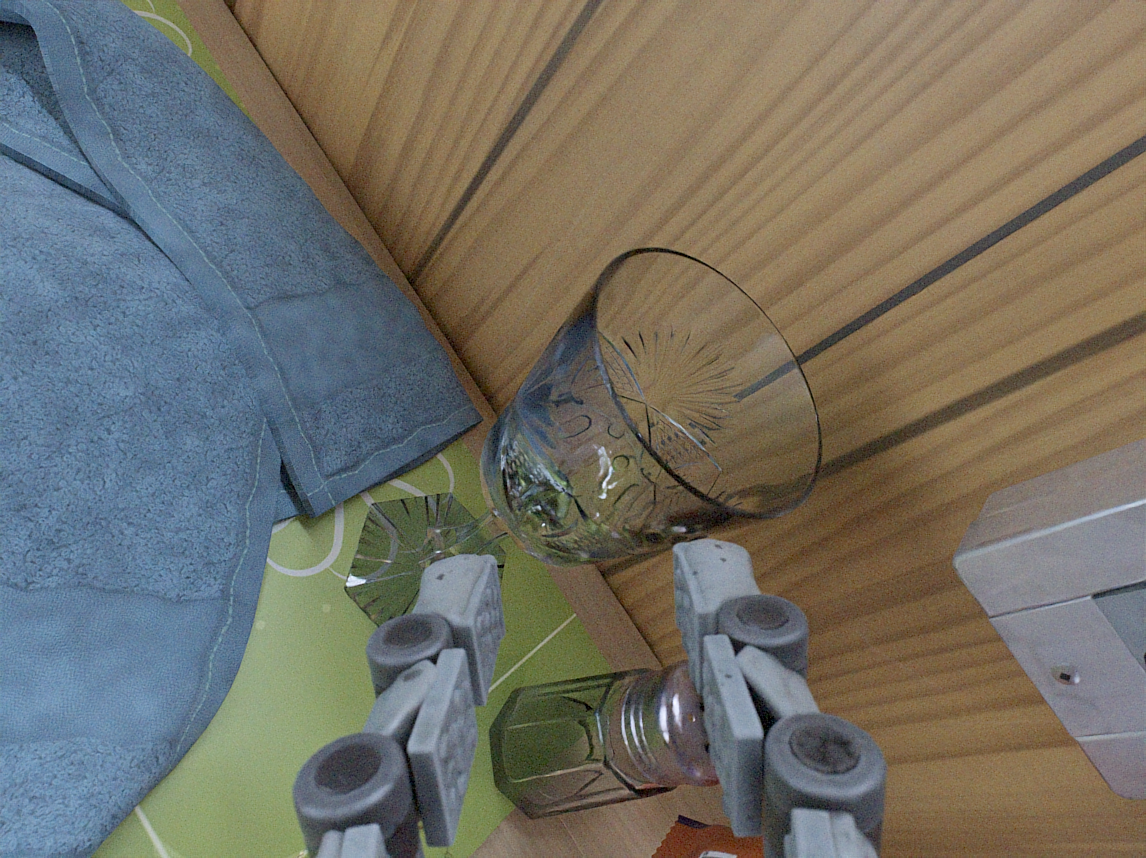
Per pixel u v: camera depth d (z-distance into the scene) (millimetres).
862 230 196
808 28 187
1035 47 159
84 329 203
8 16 238
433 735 87
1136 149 154
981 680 222
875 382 209
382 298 299
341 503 262
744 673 92
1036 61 159
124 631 197
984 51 165
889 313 200
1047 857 230
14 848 166
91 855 172
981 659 220
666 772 193
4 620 184
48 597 190
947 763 241
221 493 222
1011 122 166
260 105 330
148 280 221
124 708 189
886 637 239
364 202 336
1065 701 167
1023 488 186
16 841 167
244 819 204
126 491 204
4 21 246
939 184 180
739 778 85
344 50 306
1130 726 160
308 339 258
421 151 298
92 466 199
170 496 211
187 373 220
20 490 188
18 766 176
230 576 218
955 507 208
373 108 308
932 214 184
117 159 239
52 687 186
